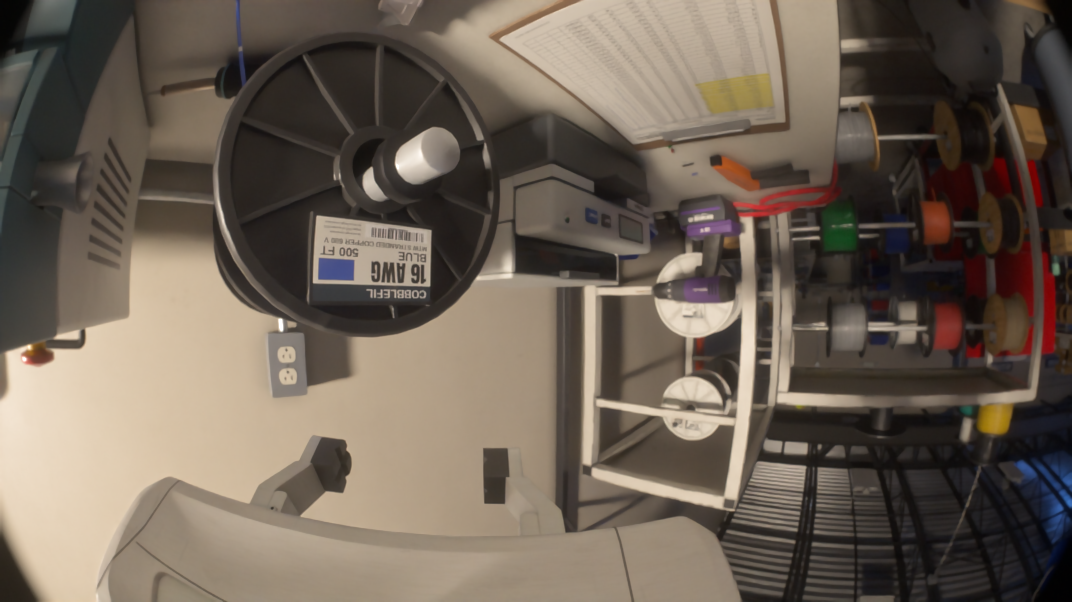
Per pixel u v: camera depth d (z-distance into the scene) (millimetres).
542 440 1127
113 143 142
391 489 724
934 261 1431
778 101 314
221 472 446
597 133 465
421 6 214
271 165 125
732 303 1001
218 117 299
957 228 994
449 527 836
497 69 315
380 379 729
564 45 271
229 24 166
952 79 463
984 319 647
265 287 123
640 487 1060
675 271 1130
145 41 124
